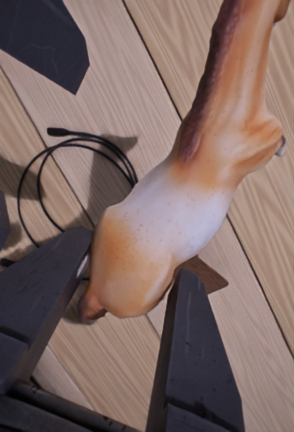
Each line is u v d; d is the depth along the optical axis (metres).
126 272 0.121
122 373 0.409
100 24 0.296
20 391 0.089
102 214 0.136
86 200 0.346
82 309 0.150
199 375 0.107
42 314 0.107
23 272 0.119
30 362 0.102
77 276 0.138
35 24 0.065
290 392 0.400
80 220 0.353
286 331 0.376
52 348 0.406
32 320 0.103
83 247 0.141
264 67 0.106
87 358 0.406
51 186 0.344
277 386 0.399
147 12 0.291
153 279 0.121
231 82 0.098
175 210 0.119
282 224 0.339
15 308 0.105
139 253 0.118
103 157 0.331
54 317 0.118
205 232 0.126
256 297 0.365
